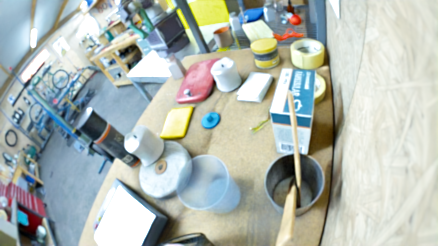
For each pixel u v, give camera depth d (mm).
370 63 121
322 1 386
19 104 2552
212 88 528
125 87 3036
